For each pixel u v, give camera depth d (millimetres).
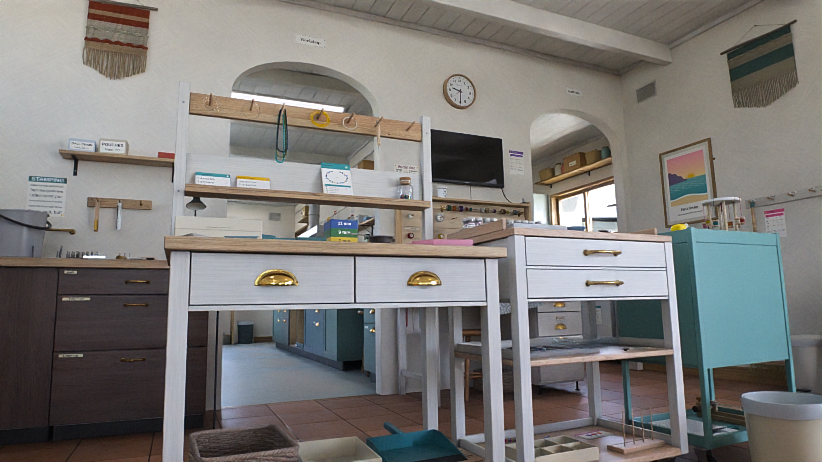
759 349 1989
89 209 3158
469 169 4275
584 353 1696
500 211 4346
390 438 1657
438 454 1583
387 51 4185
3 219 2539
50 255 3038
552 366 3661
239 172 1702
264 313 10020
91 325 2594
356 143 6645
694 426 2038
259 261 1248
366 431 2670
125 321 2660
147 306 2711
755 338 1988
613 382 4108
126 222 3234
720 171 4226
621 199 5086
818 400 1725
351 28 4080
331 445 1571
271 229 10303
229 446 1509
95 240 3148
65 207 3105
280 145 6659
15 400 2418
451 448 1621
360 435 2586
